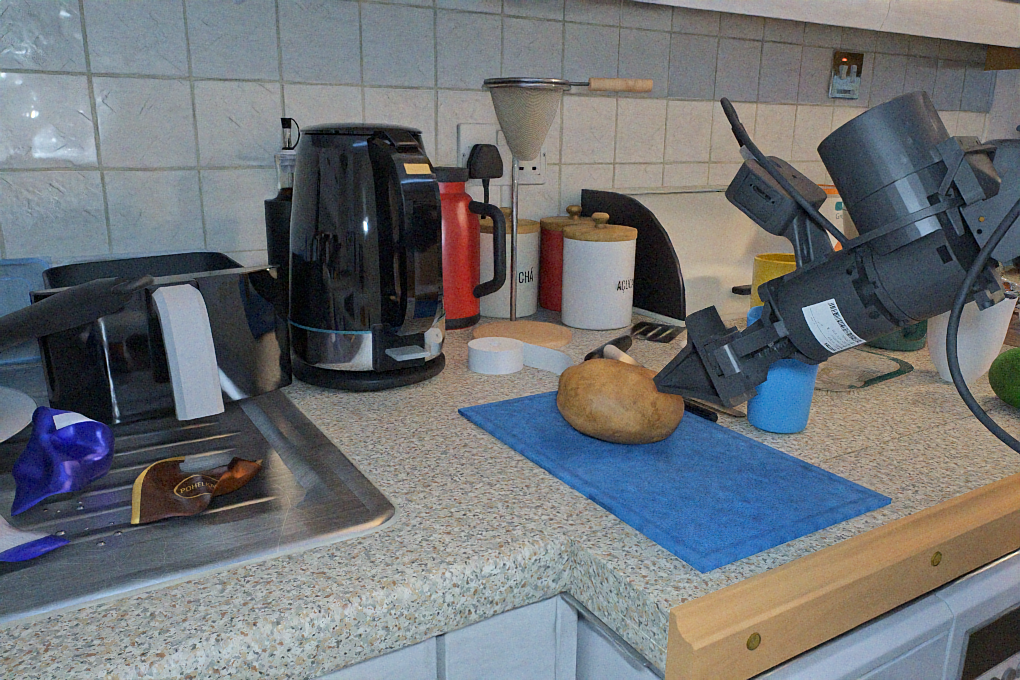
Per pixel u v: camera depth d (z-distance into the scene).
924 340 0.931
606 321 1.002
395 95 1.019
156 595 0.424
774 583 0.450
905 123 0.411
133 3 0.845
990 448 0.641
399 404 0.726
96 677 0.362
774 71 1.359
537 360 0.841
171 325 0.629
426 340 0.771
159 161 0.892
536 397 0.736
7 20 0.792
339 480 0.562
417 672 0.477
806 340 0.472
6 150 0.816
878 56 1.490
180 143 0.899
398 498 0.540
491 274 1.052
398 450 0.621
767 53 1.341
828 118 1.458
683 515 0.511
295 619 0.408
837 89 1.443
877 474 0.589
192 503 0.526
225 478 0.531
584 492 0.545
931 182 0.406
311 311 0.743
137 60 0.859
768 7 0.929
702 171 1.325
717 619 0.424
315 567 0.454
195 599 0.421
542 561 0.483
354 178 0.712
